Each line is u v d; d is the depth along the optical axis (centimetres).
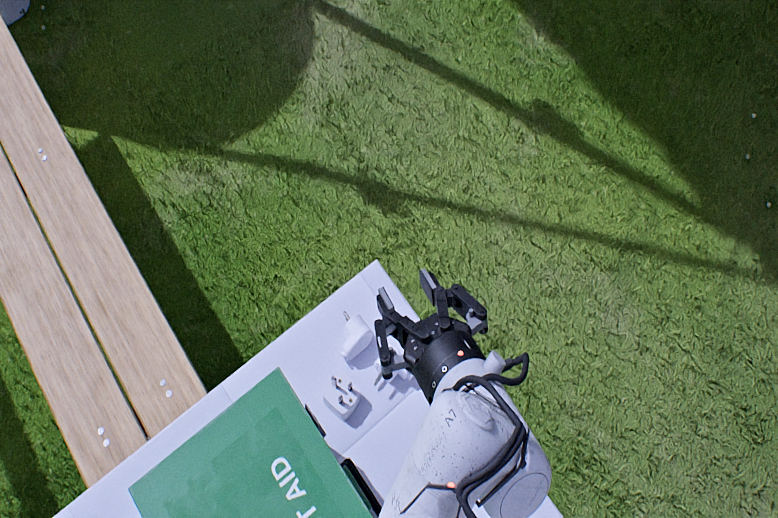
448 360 85.5
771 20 269.1
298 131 244.0
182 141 241.9
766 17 269.7
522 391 207.2
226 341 212.4
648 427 203.0
